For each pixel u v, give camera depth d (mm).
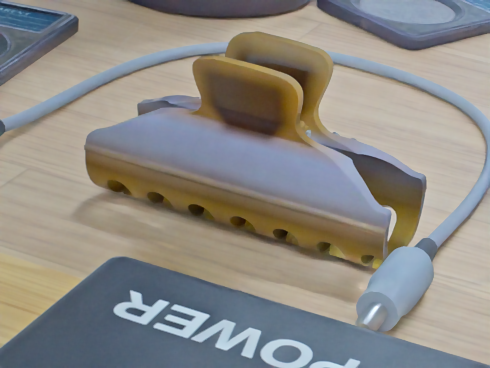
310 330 228
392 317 334
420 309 351
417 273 345
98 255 354
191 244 365
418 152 436
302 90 365
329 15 540
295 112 350
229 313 230
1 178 384
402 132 448
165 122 364
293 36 514
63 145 408
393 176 372
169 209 381
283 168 354
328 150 357
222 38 503
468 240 388
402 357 225
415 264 346
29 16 486
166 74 466
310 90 364
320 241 357
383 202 376
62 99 427
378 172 373
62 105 428
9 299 307
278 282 354
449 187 417
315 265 364
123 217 373
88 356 213
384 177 373
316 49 364
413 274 343
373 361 223
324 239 356
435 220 396
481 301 359
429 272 350
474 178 424
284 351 222
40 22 482
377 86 481
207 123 363
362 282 359
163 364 214
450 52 521
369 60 492
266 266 360
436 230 376
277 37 367
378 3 547
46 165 395
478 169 431
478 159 437
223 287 237
